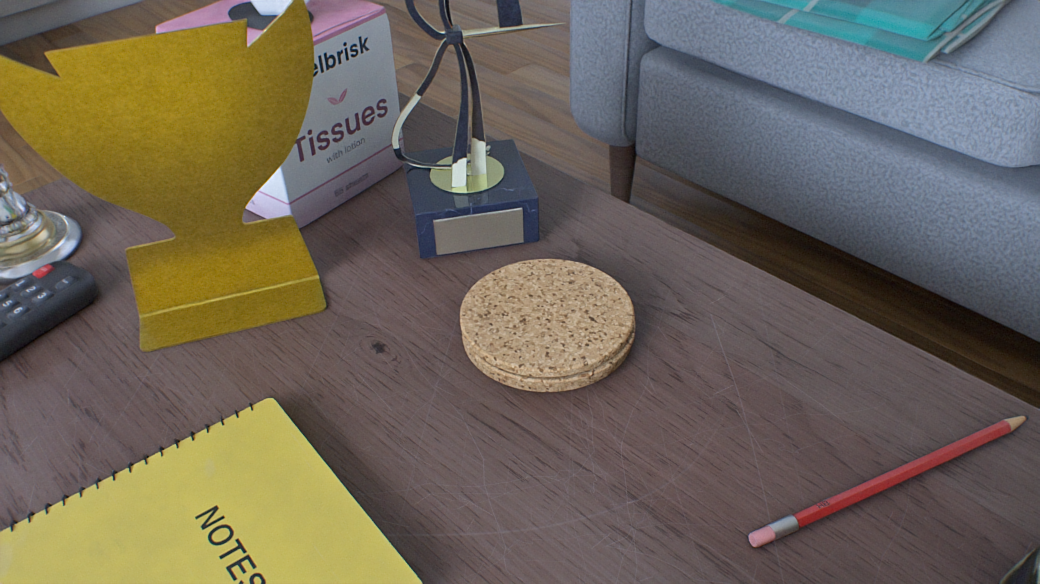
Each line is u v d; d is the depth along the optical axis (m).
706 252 0.579
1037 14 0.892
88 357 0.515
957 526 0.406
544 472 0.440
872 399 0.472
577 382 0.476
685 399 0.476
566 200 0.632
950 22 0.791
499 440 0.457
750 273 0.560
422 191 0.578
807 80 0.960
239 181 0.487
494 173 0.591
